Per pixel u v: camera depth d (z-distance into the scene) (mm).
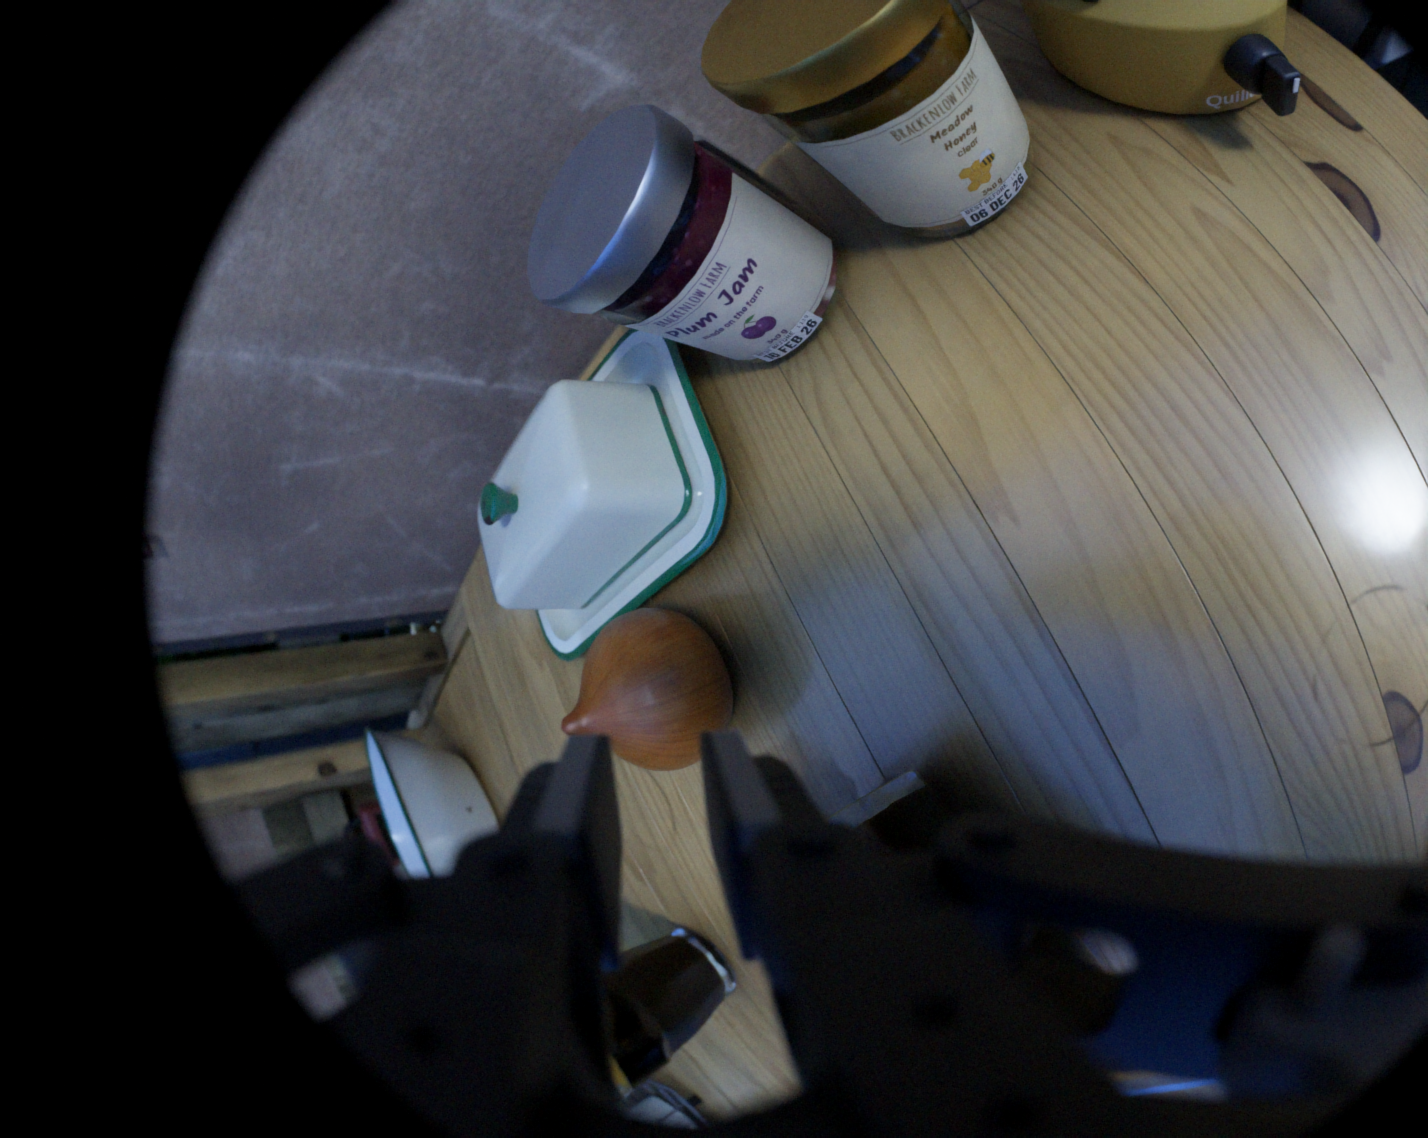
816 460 217
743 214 148
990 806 189
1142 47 106
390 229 166
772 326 191
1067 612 174
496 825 416
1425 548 113
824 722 222
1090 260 163
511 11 107
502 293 259
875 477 205
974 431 186
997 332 180
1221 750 150
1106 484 166
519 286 263
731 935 263
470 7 92
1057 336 171
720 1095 309
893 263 197
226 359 125
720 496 221
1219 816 149
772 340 199
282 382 175
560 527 211
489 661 388
